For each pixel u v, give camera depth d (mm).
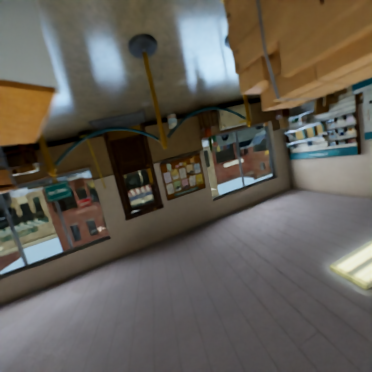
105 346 2123
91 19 1270
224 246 3567
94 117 3095
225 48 2118
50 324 2759
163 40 1687
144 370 1748
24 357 2293
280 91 1174
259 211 4806
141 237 4537
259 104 5251
